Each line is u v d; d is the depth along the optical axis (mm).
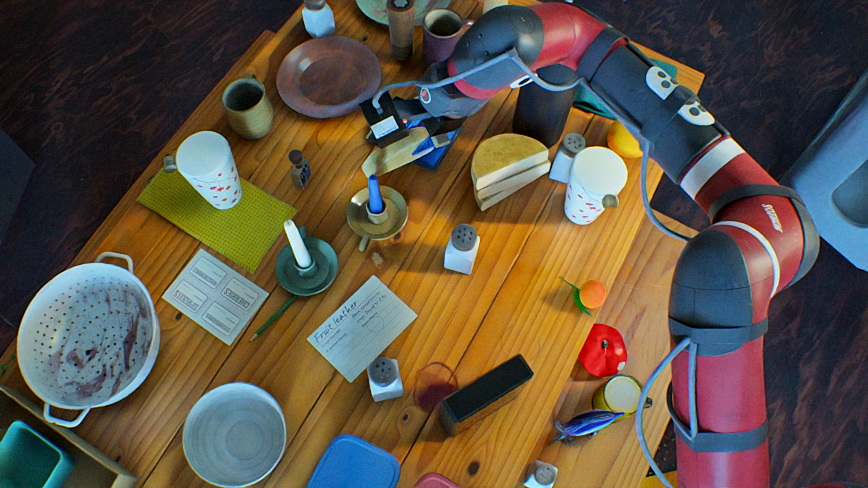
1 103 2105
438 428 953
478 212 1103
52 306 933
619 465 1217
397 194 1096
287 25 1273
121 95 2115
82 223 1911
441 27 1194
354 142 1158
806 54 2246
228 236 1074
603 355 1240
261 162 1139
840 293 1851
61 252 1870
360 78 1209
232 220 1087
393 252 1070
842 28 2313
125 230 1079
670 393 711
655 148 799
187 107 2094
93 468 910
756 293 619
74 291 952
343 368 987
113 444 930
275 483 915
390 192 1100
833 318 1817
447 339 1010
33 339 902
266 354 995
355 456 867
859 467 1633
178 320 1015
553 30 817
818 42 2275
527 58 793
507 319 1025
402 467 928
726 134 770
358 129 1169
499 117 1185
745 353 621
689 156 764
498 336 1013
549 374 989
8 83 2142
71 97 2113
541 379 985
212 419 927
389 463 863
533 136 1114
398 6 1098
